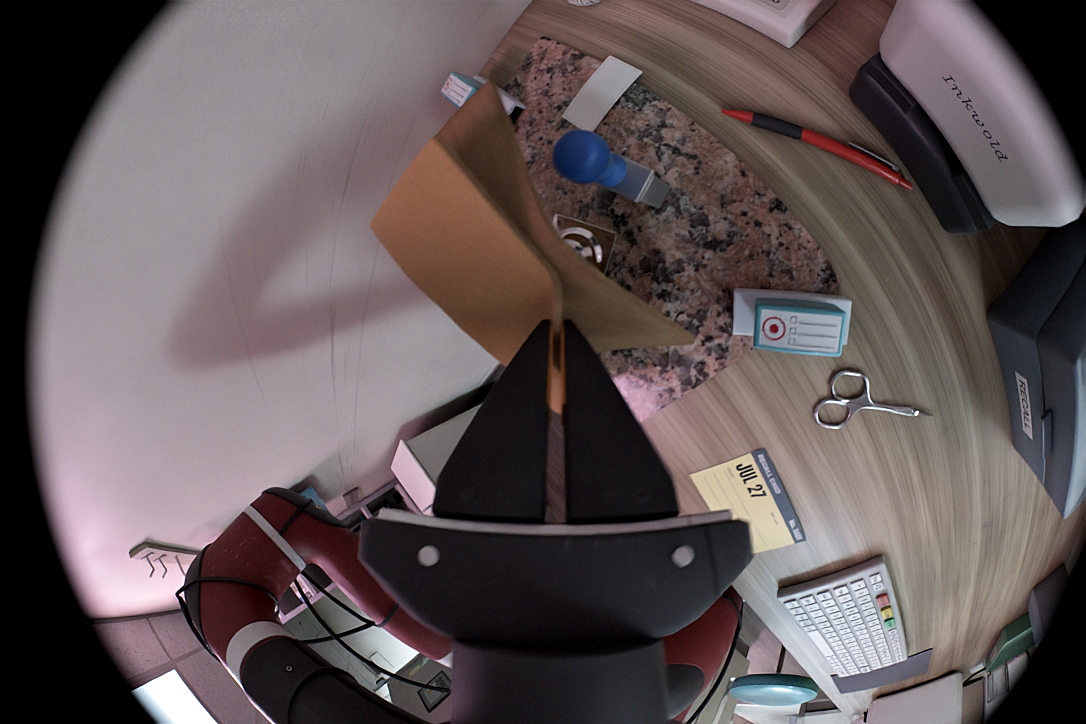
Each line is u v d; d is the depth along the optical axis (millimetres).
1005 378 65
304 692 70
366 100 175
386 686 2123
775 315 135
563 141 123
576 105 192
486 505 83
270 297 266
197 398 228
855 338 151
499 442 100
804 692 428
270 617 126
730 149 156
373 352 570
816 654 227
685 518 87
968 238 72
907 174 89
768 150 142
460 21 152
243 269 204
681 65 142
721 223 178
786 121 121
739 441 225
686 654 225
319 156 189
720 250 185
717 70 132
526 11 167
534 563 69
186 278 137
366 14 94
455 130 116
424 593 59
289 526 215
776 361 190
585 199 223
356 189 259
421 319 614
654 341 207
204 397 241
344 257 327
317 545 231
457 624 55
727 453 234
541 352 136
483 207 111
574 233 234
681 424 250
